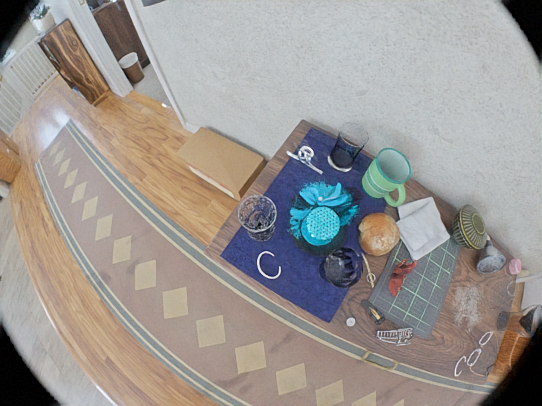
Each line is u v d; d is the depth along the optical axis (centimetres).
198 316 80.5
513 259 36.5
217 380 67.4
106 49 103.4
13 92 159.6
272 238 44.1
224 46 52.1
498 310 31.6
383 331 33.2
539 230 26.5
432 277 38.8
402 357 31.7
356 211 43.7
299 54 43.1
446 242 42.1
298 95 55.3
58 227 95.8
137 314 78.8
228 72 61.8
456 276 38.4
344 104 48.8
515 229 34.6
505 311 30.8
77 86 113.6
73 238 93.3
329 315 37.1
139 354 70.0
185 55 63.8
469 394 46.6
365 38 31.1
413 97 35.1
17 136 146.8
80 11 64.7
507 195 31.7
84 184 109.2
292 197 47.9
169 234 96.4
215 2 38.7
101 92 139.2
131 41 131.5
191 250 93.3
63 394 45.6
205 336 76.6
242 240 43.9
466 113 28.6
